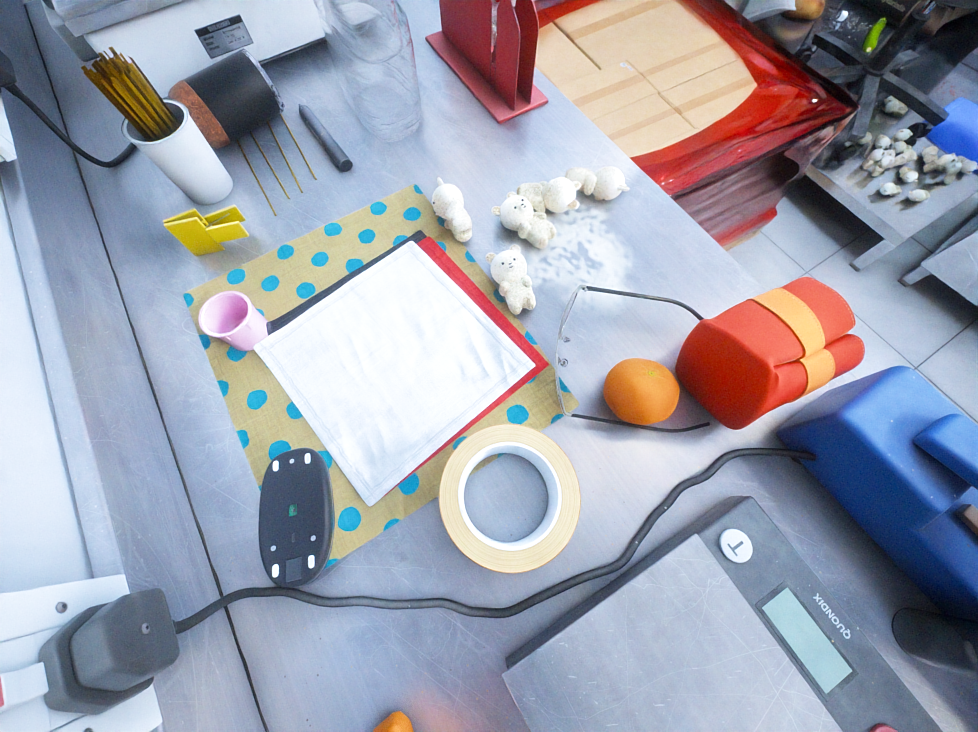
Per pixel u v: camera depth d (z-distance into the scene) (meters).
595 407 0.390
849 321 0.321
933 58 1.601
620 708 0.268
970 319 1.383
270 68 0.581
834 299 0.322
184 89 0.458
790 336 0.307
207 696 0.271
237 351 0.416
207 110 0.467
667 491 0.361
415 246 0.456
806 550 0.342
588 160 0.506
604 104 1.081
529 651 0.295
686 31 1.197
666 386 0.338
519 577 0.337
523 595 0.332
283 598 0.334
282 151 0.518
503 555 0.298
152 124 0.400
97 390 0.331
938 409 0.299
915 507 0.286
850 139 1.345
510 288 0.413
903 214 1.323
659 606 0.290
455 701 0.307
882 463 0.290
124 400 0.355
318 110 0.547
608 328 0.421
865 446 0.295
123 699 0.197
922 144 1.435
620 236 0.463
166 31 0.481
